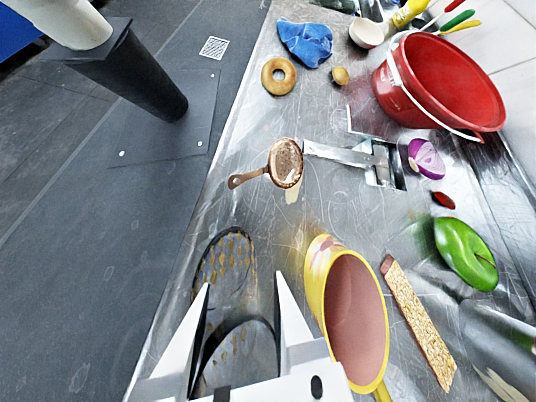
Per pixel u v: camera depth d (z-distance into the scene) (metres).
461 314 0.275
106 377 0.564
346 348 0.216
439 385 0.235
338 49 0.595
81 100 1.030
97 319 0.621
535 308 0.294
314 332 0.245
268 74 0.452
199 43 1.423
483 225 0.357
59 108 0.987
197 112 1.090
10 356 0.558
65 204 0.772
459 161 0.430
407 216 0.344
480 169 0.409
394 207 0.350
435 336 0.254
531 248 0.314
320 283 0.225
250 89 0.450
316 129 0.417
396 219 0.338
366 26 0.656
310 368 0.089
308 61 0.509
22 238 0.698
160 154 0.930
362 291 0.249
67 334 0.595
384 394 0.187
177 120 1.040
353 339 0.224
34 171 0.818
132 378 0.203
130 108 1.048
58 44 0.447
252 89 0.451
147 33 1.396
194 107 1.104
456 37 0.562
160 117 0.909
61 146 0.889
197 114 1.082
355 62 0.572
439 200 0.363
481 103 0.394
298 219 0.314
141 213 0.795
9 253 0.672
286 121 0.416
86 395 0.542
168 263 0.723
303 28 0.604
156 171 0.893
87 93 1.058
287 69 0.479
